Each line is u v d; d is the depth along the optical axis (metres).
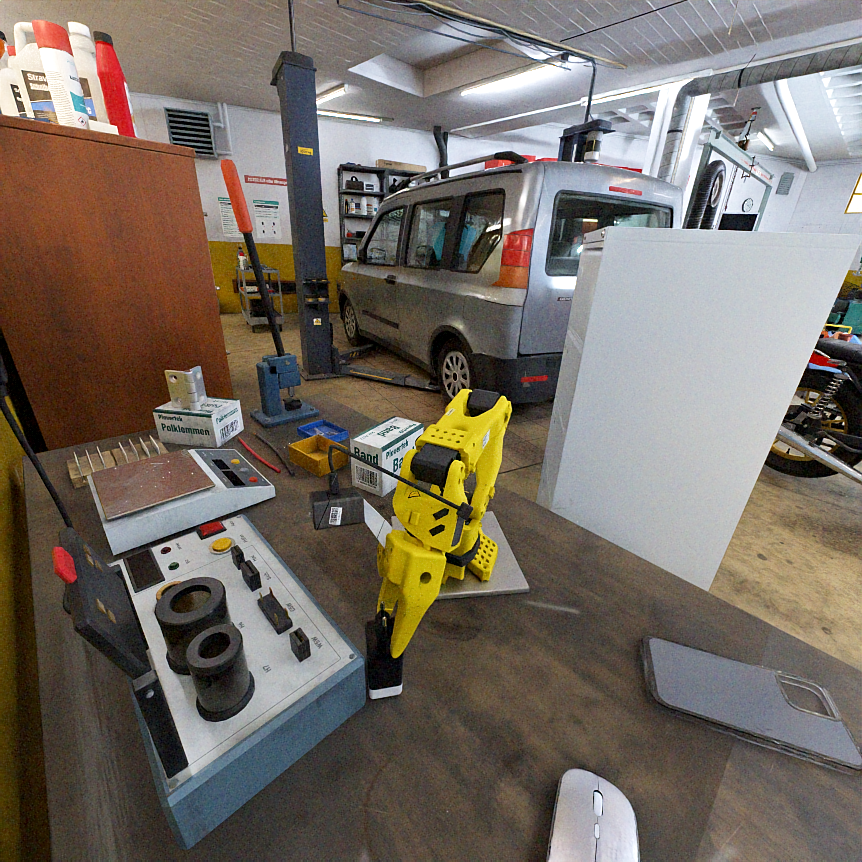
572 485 1.472
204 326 1.297
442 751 0.337
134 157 1.056
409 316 3.739
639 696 0.386
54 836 0.279
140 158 1.064
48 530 0.565
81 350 1.110
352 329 5.363
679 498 1.409
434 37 4.721
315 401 1.074
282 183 7.020
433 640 0.432
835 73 5.378
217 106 6.377
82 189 1.010
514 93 5.431
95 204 1.035
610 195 2.586
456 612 0.467
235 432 0.867
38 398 1.082
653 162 5.214
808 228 10.210
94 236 1.053
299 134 3.327
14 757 0.333
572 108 5.792
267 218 7.164
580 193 2.488
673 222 2.973
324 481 0.713
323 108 6.382
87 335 1.108
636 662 0.418
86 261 1.058
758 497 2.367
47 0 3.758
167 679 0.314
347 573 0.515
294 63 3.129
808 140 8.257
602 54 4.279
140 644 0.248
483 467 0.442
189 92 5.955
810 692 0.397
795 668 0.420
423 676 0.395
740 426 1.274
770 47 3.989
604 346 1.262
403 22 3.534
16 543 0.593
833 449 2.351
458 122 6.765
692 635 0.452
